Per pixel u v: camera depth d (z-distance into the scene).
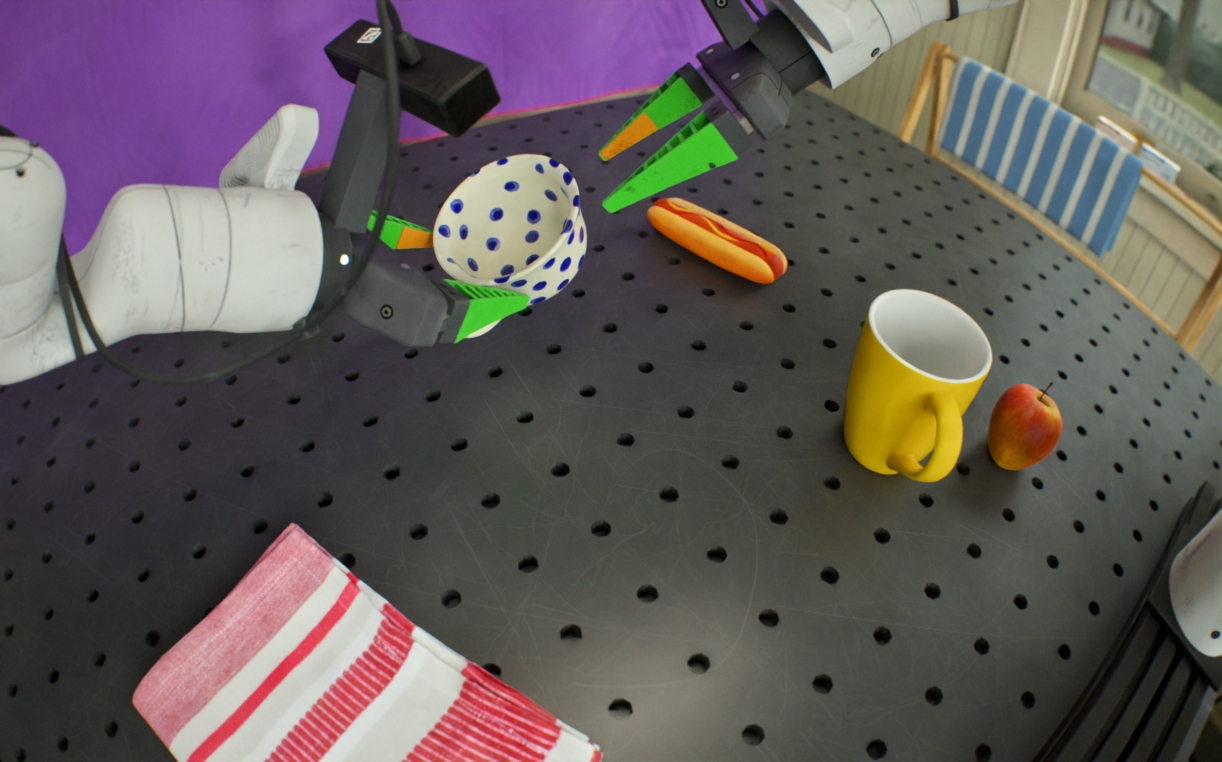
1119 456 0.434
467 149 0.752
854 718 0.299
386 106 0.287
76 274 0.211
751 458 0.430
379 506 0.389
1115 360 0.527
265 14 0.558
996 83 0.891
